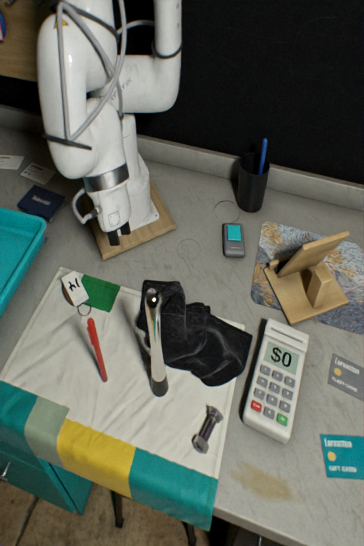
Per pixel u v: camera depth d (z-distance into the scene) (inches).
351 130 31.18
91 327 21.00
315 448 22.54
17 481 48.45
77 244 32.17
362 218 34.09
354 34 27.03
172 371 25.38
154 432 23.04
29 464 40.22
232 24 29.26
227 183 36.90
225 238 31.74
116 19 31.94
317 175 34.39
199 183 36.89
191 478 21.55
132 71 25.28
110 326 27.41
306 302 28.21
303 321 27.73
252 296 28.95
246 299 28.88
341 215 34.31
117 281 29.87
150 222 32.98
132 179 30.59
